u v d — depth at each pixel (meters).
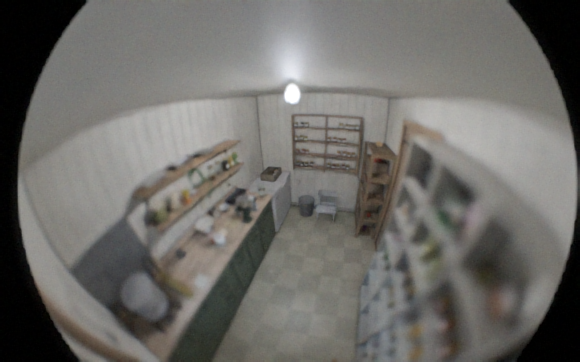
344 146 2.926
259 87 1.426
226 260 1.448
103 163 0.666
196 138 1.673
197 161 1.491
